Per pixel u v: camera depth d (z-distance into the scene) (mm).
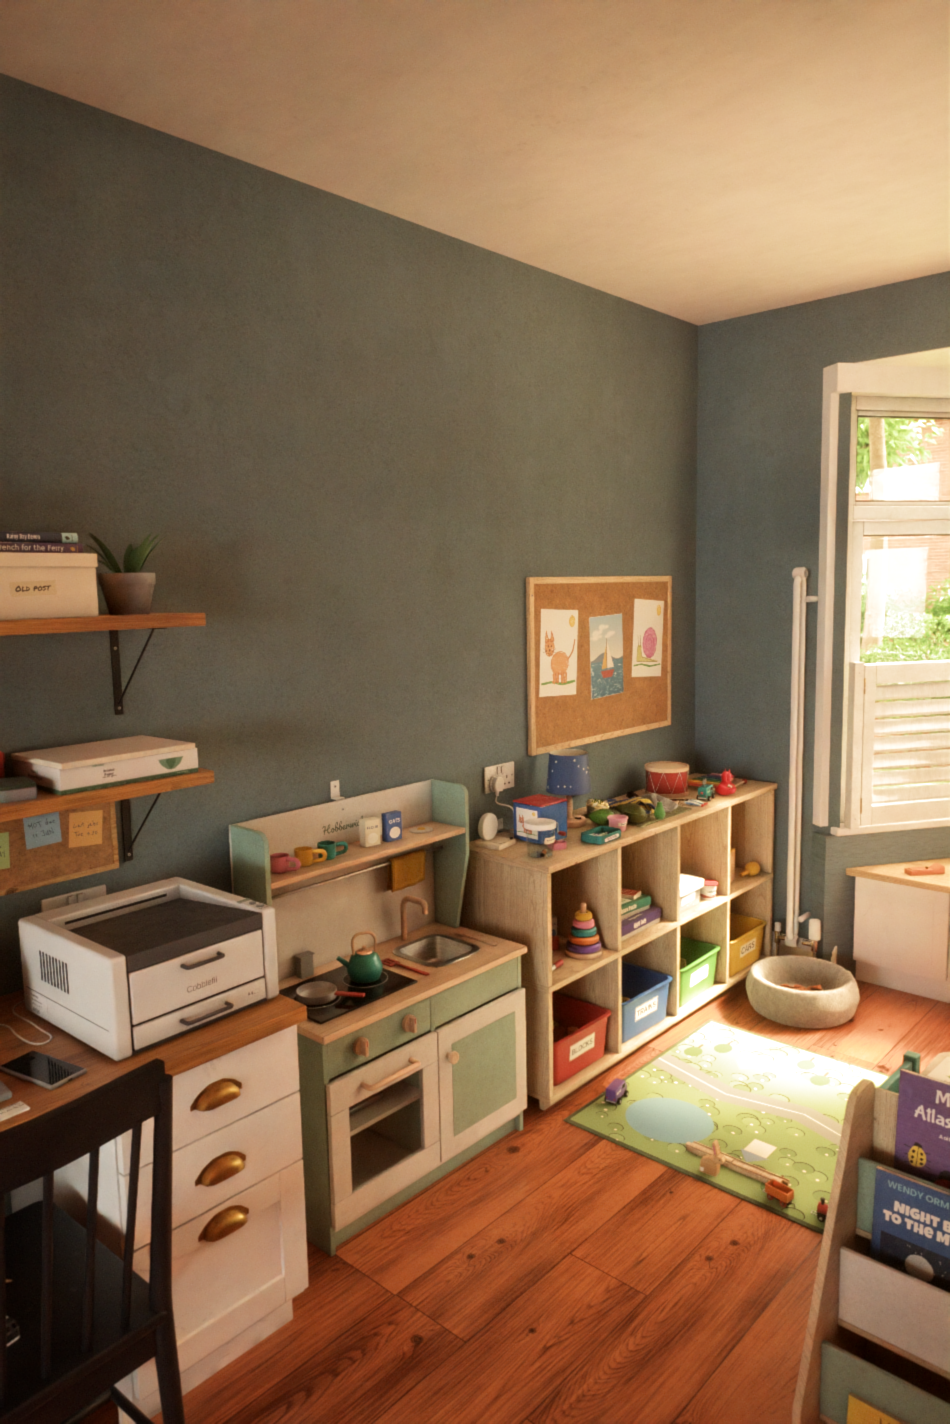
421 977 2555
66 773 1880
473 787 3113
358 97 2049
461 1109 2597
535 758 3340
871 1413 1554
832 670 3709
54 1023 1882
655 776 3662
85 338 2086
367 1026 2347
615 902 3099
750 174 2479
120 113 2096
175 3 1709
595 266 3171
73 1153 1334
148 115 2107
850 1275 1639
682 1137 2771
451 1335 2062
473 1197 2527
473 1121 2638
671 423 3832
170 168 2202
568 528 3387
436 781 2905
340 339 2593
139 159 2147
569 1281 2214
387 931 2830
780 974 3715
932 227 2882
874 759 3725
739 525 3901
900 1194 1626
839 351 3565
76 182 2049
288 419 2488
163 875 2314
